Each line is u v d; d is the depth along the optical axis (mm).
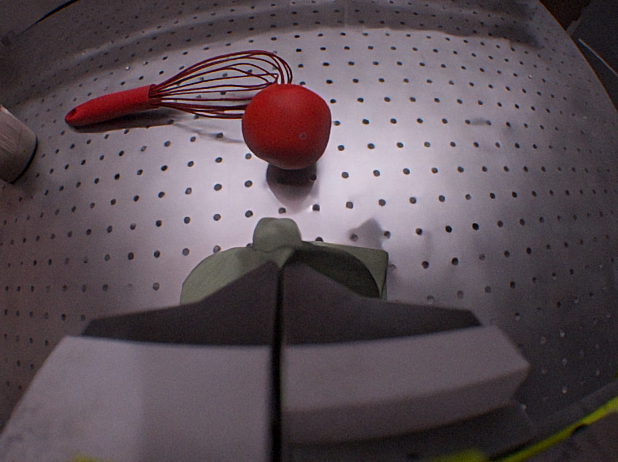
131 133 256
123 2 348
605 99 262
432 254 212
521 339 189
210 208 229
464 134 241
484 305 199
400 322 51
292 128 174
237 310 58
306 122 176
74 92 285
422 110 250
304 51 276
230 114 252
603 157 234
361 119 248
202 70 275
